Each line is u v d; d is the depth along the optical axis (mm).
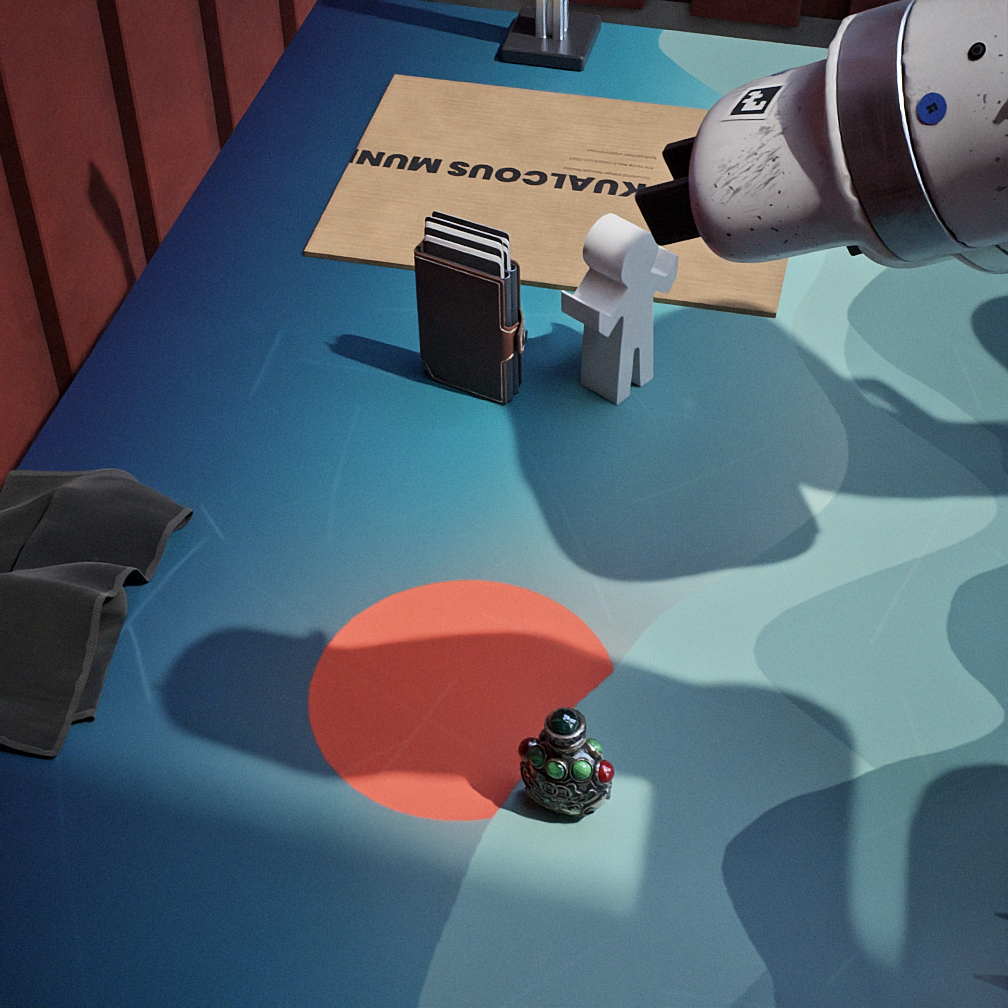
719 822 864
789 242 569
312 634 951
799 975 807
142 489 1002
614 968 811
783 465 1033
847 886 838
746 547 989
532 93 1297
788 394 1075
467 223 1014
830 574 974
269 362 1104
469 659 937
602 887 840
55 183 1524
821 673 927
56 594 922
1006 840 854
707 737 899
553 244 1174
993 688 918
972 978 804
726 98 590
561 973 809
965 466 1030
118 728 910
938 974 806
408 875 847
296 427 1063
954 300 1133
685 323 1122
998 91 513
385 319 1130
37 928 830
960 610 955
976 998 797
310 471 1037
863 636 943
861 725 903
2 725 903
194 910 836
